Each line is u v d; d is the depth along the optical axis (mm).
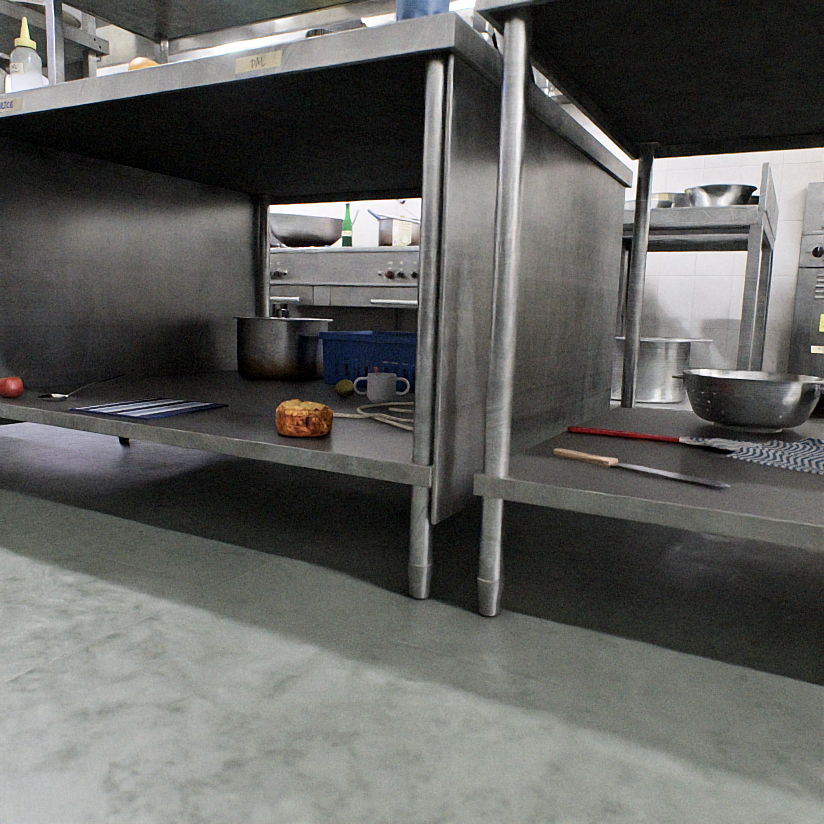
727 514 891
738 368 2565
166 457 2107
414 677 895
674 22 1043
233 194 2476
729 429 1552
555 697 860
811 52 1142
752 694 881
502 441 1037
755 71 1237
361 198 2420
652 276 4254
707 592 1204
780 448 1308
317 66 1080
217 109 1444
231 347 2528
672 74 1266
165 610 1066
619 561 1342
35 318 1870
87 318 2006
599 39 1116
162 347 2253
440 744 759
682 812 667
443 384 1076
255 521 1516
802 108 1443
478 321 1170
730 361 4101
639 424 1583
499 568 1066
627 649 989
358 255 4228
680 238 3470
